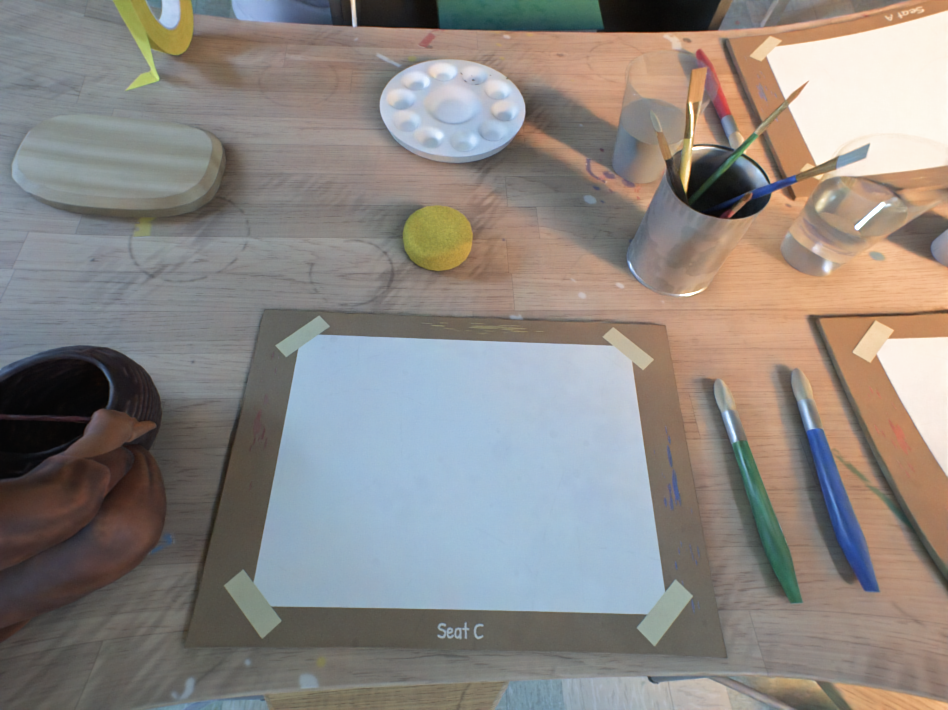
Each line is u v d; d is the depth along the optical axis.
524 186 0.615
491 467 0.455
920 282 0.573
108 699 0.380
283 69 0.687
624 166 0.612
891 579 0.438
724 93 0.704
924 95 0.689
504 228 0.585
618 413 0.484
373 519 0.432
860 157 0.408
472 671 0.393
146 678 0.385
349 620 0.399
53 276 0.530
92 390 0.464
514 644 0.396
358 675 0.389
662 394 0.495
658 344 0.519
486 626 0.401
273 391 0.479
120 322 0.511
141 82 0.660
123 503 0.357
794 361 0.524
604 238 0.585
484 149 0.619
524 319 0.533
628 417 0.482
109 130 0.597
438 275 0.553
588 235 0.586
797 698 1.057
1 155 0.593
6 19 0.679
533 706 1.023
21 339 0.498
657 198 0.499
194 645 0.388
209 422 0.470
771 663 0.405
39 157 0.572
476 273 0.556
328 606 0.402
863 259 0.586
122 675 0.386
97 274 0.534
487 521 0.435
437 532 0.429
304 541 0.422
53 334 0.502
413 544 0.424
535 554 0.425
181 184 0.568
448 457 0.458
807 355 0.528
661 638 0.403
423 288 0.544
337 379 0.487
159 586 0.410
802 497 0.463
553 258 0.569
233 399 0.480
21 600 0.360
